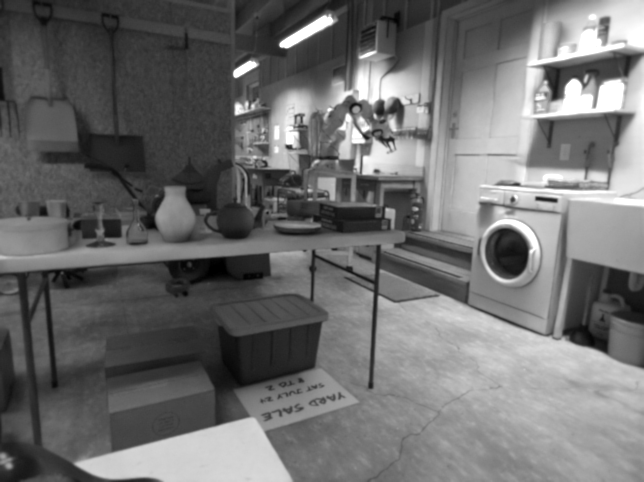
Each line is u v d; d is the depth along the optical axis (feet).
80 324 8.519
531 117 9.825
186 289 10.703
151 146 12.866
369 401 6.080
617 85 8.508
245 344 6.232
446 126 13.660
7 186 11.407
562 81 9.926
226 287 11.253
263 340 6.367
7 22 10.815
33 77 11.255
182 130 13.192
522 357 7.634
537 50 10.396
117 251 4.290
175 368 5.664
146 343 6.240
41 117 11.283
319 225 5.742
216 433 0.676
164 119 12.901
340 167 19.215
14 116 11.214
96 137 11.930
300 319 6.514
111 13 11.806
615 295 8.408
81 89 11.793
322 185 20.857
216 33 13.093
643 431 5.571
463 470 4.760
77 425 5.346
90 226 4.848
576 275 8.710
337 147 12.834
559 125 10.049
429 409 5.926
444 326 8.990
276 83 25.339
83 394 6.040
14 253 3.954
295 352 6.719
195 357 5.999
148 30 12.235
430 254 12.951
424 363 7.291
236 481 0.576
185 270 11.405
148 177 12.979
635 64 8.575
